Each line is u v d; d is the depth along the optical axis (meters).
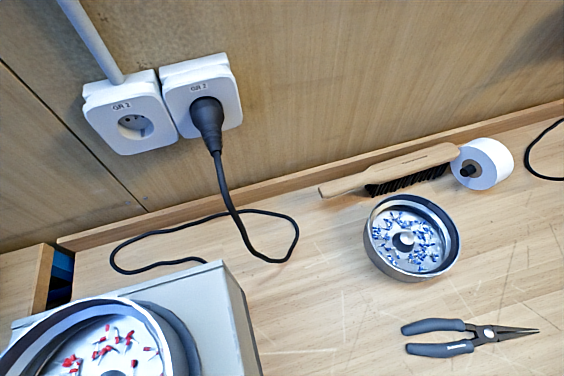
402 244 0.486
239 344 0.280
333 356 0.428
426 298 0.463
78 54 0.291
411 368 0.415
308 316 0.460
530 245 0.497
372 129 0.539
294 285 0.487
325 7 0.322
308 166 0.582
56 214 0.484
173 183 0.505
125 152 0.355
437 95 0.509
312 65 0.382
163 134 0.349
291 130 0.478
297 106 0.437
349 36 0.361
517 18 0.416
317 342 0.440
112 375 0.242
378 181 0.506
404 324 0.445
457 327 0.425
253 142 0.476
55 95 0.318
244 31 0.319
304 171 0.549
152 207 0.547
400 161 0.521
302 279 0.492
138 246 0.543
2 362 0.222
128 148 0.351
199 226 0.557
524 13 0.413
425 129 0.591
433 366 0.414
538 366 0.409
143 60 0.314
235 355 0.272
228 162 0.500
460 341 0.418
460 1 0.366
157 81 0.323
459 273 0.480
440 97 0.517
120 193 0.486
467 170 0.522
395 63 0.420
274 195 0.576
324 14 0.328
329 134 0.515
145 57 0.312
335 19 0.337
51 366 0.254
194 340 0.268
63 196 0.453
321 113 0.464
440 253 0.486
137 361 0.253
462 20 0.391
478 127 0.582
